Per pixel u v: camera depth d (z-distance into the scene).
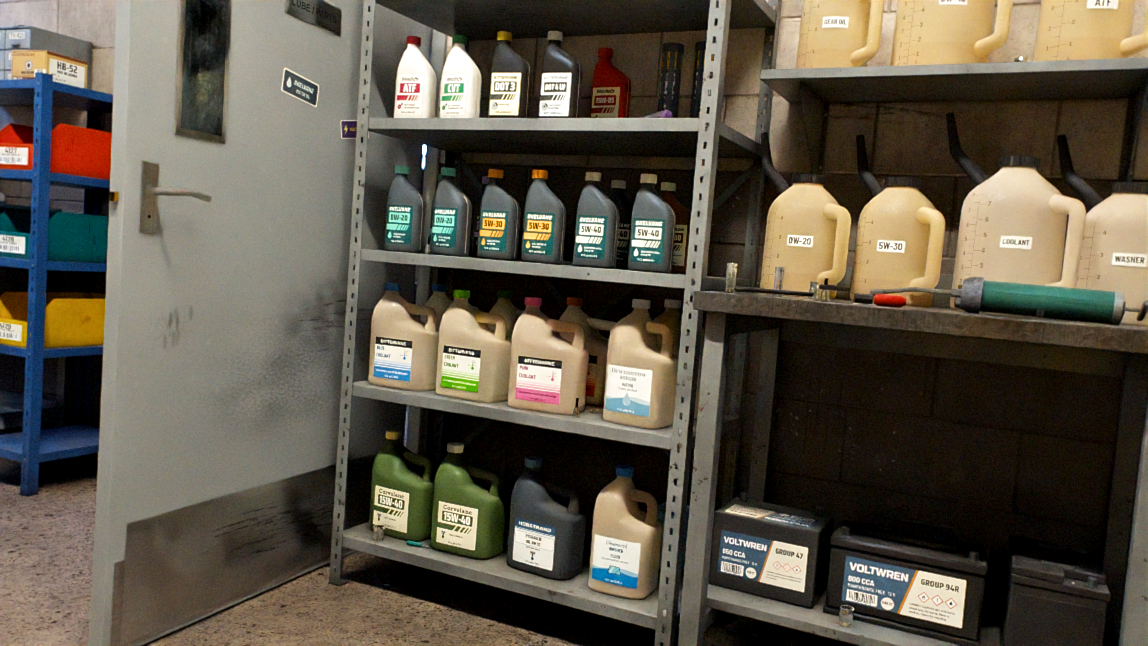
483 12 2.463
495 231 2.370
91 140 3.251
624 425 2.177
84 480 3.371
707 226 2.029
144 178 1.934
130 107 1.892
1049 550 1.939
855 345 2.267
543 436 2.753
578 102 2.300
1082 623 1.765
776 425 2.436
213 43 2.072
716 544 2.126
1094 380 2.108
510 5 2.374
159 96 1.955
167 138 1.985
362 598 2.442
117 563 1.975
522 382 2.287
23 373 3.847
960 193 2.221
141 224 1.938
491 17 2.508
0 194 3.718
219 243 2.151
